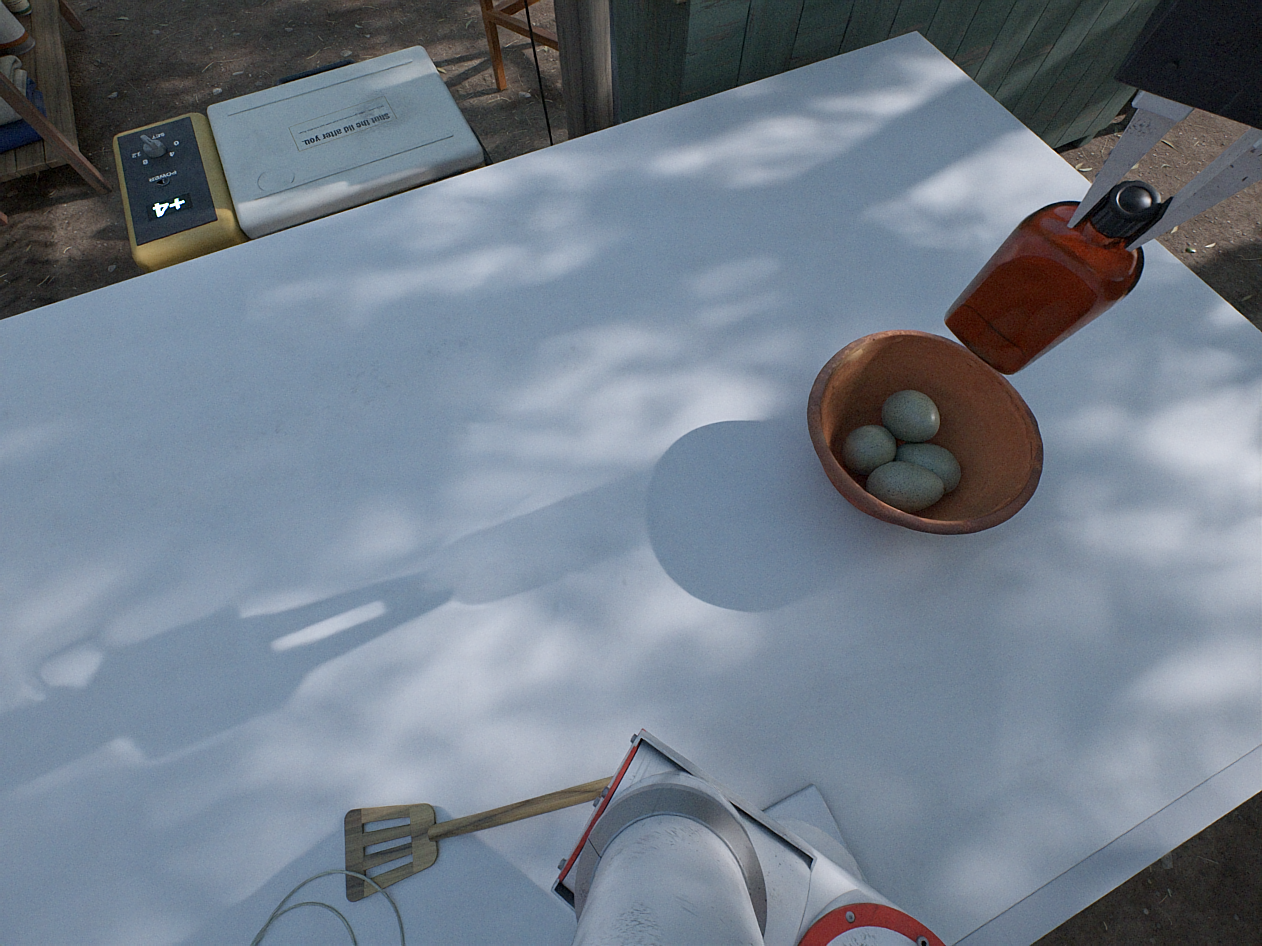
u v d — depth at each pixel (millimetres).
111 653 623
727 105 994
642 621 632
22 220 1905
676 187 912
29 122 1710
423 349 786
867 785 565
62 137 1788
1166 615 630
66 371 776
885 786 564
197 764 577
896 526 675
